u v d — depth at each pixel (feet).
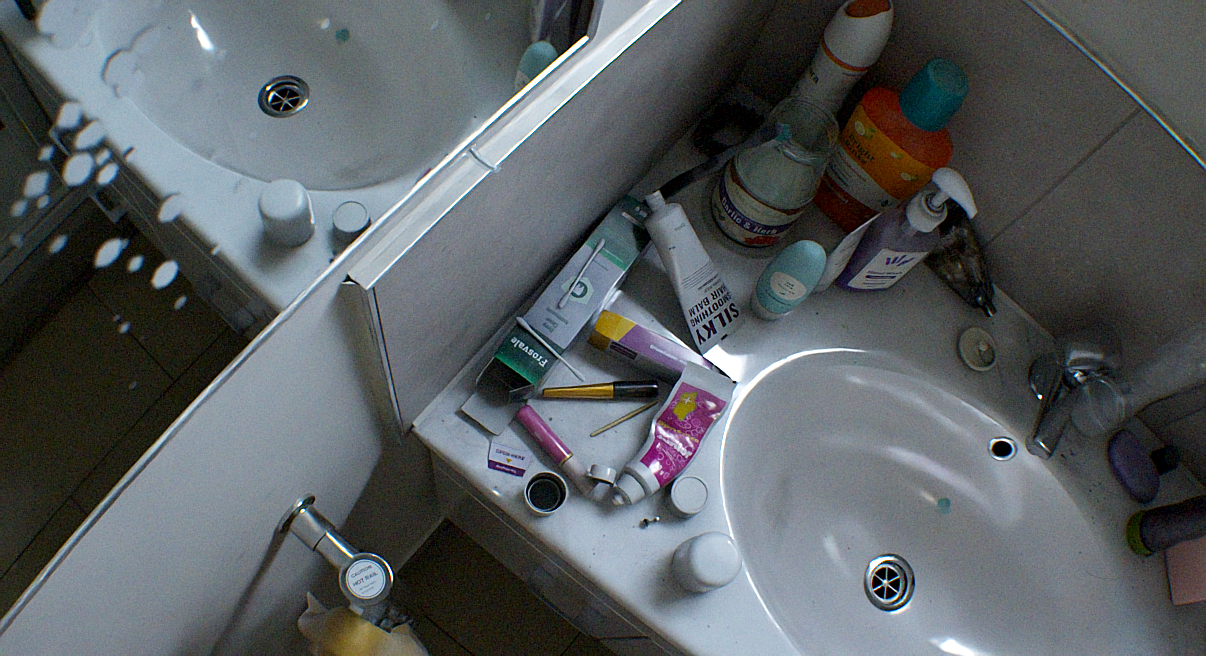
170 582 1.456
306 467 1.760
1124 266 2.202
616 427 2.294
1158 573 2.384
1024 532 2.607
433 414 2.226
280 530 1.859
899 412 2.622
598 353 2.365
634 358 2.308
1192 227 1.920
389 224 1.287
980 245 2.586
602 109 1.710
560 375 2.324
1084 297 2.407
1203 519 2.045
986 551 2.694
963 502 2.710
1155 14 1.620
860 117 2.260
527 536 2.587
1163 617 2.325
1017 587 2.626
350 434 1.888
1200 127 1.731
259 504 1.641
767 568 2.494
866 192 2.442
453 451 2.198
